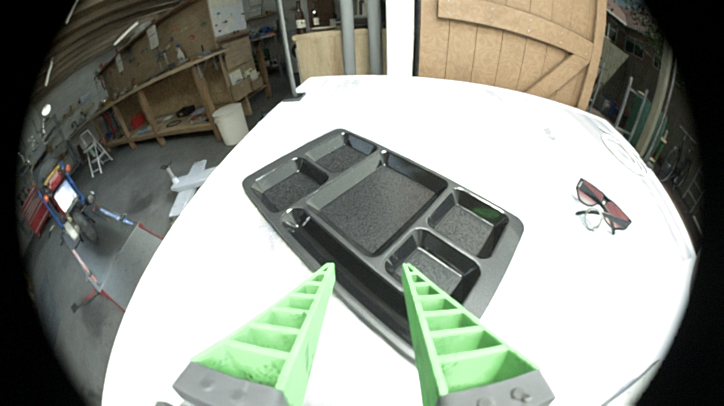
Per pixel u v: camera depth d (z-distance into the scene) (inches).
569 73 25.07
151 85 72.36
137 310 7.58
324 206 12.62
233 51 72.53
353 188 13.57
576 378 4.45
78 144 106.24
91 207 48.34
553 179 13.50
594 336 5.47
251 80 88.04
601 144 17.93
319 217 11.08
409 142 17.21
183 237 11.42
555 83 27.43
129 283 31.69
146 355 5.93
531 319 7.22
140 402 3.84
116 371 4.42
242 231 11.68
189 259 10.27
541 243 9.87
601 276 7.52
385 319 7.74
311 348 2.84
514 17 22.32
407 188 13.34
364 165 14.19
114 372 4.30
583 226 10.16
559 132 19.14
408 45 30.56
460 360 2.05
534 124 20.10
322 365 6.95
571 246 9.36
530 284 8.38
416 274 4.43
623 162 14.89
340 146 16.93
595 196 9.94
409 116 20.62
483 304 7.38
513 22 22.97
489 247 9.60
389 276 8.66
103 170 84.10
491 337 2.33
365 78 30.86
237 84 79.32
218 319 8.06
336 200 12.92
